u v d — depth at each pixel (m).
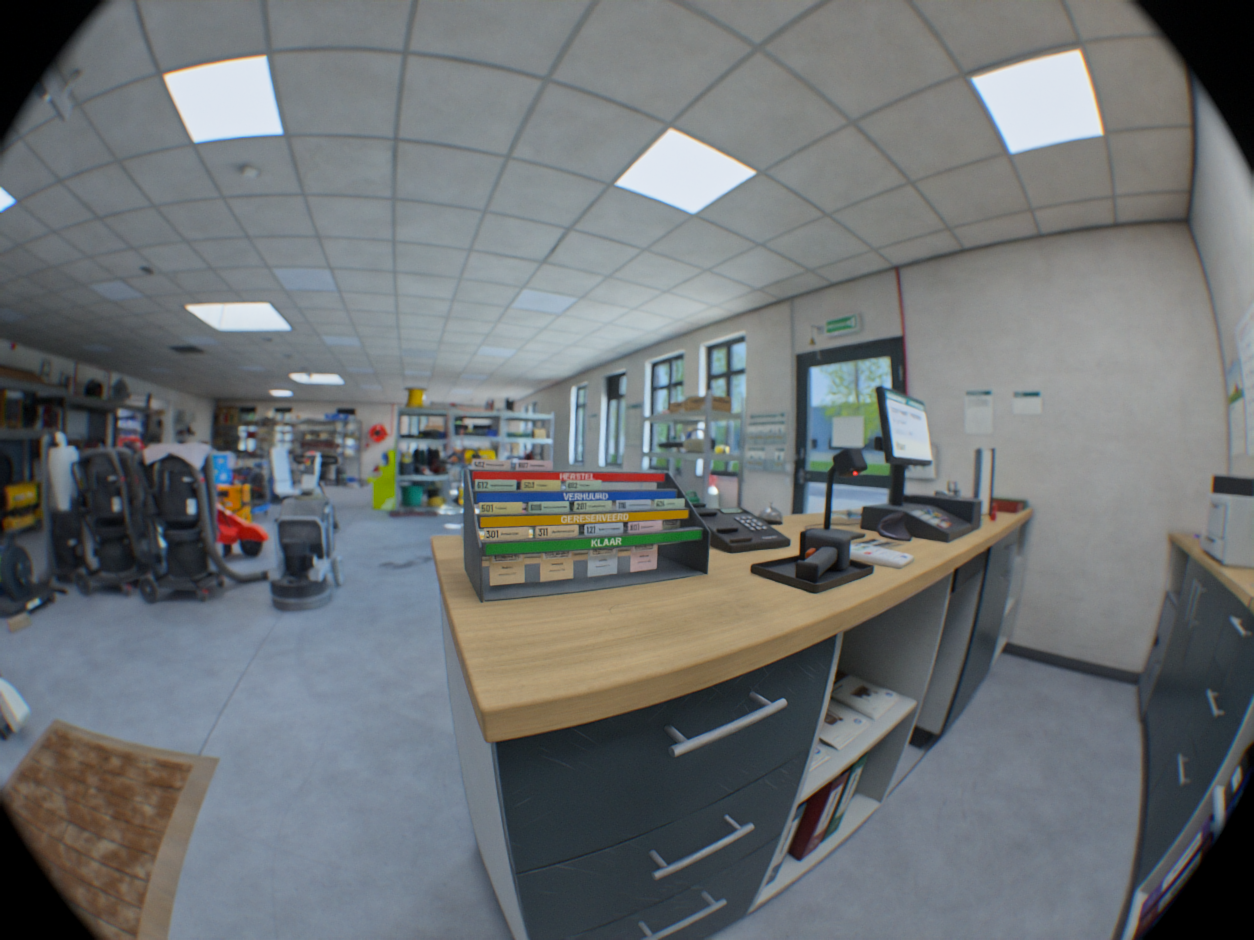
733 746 0.450
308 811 0.783
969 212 1.557
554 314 4.370
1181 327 0.663
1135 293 0.924
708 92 1.235
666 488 0.801
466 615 0.465
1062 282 1.382
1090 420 1.346
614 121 1.468
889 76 0.888
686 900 0.457
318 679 1.555
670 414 4.387
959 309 2.090
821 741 0.756
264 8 0.402
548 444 9.474
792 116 1.292
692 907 0.469
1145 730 0.537
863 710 0.837
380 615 2.459
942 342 2.241
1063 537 1.503
